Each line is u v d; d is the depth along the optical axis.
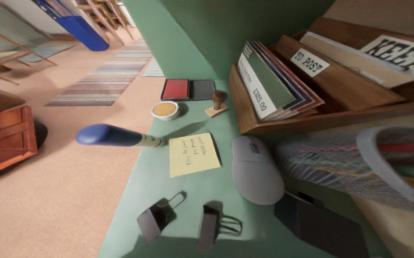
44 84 0.914
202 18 0.143
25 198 0.408
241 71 0.185
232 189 0.120
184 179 0.127
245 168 0.105
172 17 0.142
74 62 1.199
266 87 0.108
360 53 0.093
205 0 0.126
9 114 0.579
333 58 0.106
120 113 0.693
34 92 0.841
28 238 0.342
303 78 0.124
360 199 0.109
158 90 0.853
